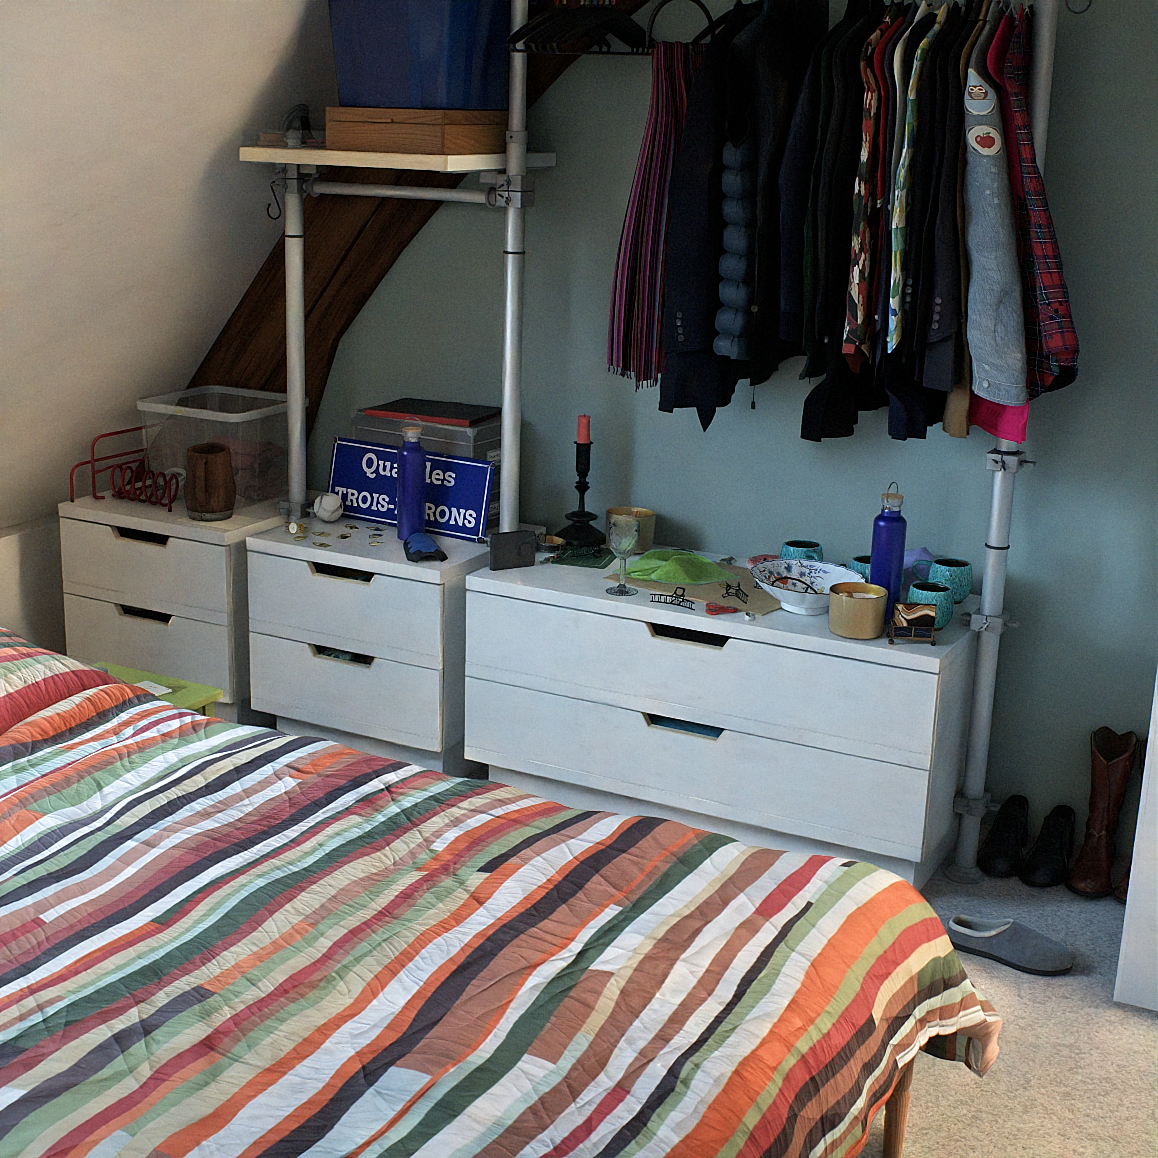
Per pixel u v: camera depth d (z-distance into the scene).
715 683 3.671
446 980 2.201
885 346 3.439
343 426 4.649
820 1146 2.096
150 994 2.145
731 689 3.657
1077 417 3.732
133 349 4.433
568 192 4.179
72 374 4.298
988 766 4.010
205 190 4.100
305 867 2.519
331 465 4.414
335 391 4.636
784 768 3.640
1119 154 3.566
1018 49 3.242
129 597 4.409
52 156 3.549
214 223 4.250
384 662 4.071
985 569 3.580
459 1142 1.863
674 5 3.945
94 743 2.957
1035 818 3.985
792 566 3.818
